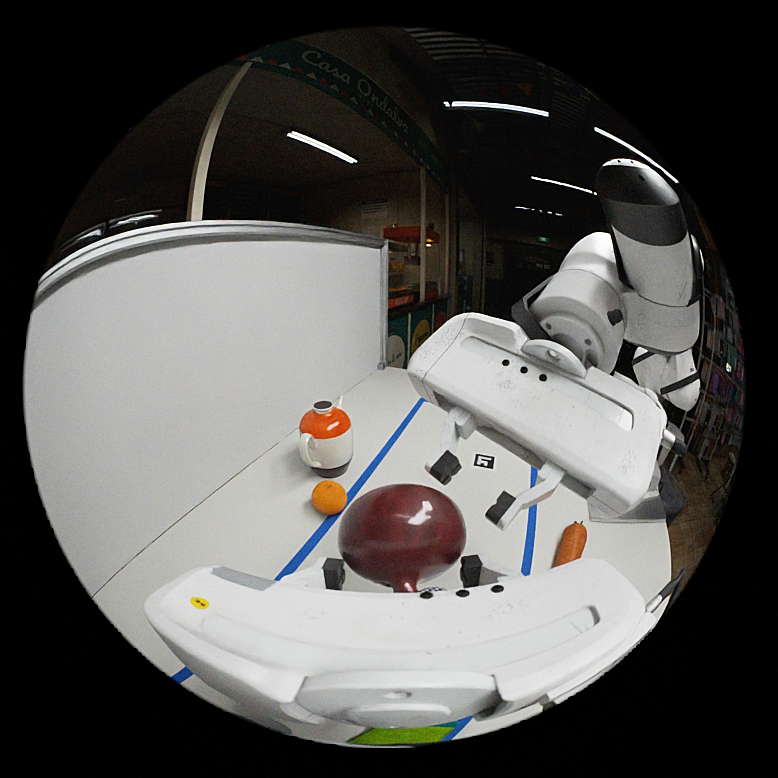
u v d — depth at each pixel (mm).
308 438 538
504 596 75
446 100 1470
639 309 141
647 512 376
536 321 184
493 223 6875
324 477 642
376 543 120
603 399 128
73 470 179
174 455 444
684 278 75
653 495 408
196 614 50
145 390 368
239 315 565
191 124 710
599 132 849
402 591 113
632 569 264
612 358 149
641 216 79
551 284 179
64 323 151
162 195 1529
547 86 456
